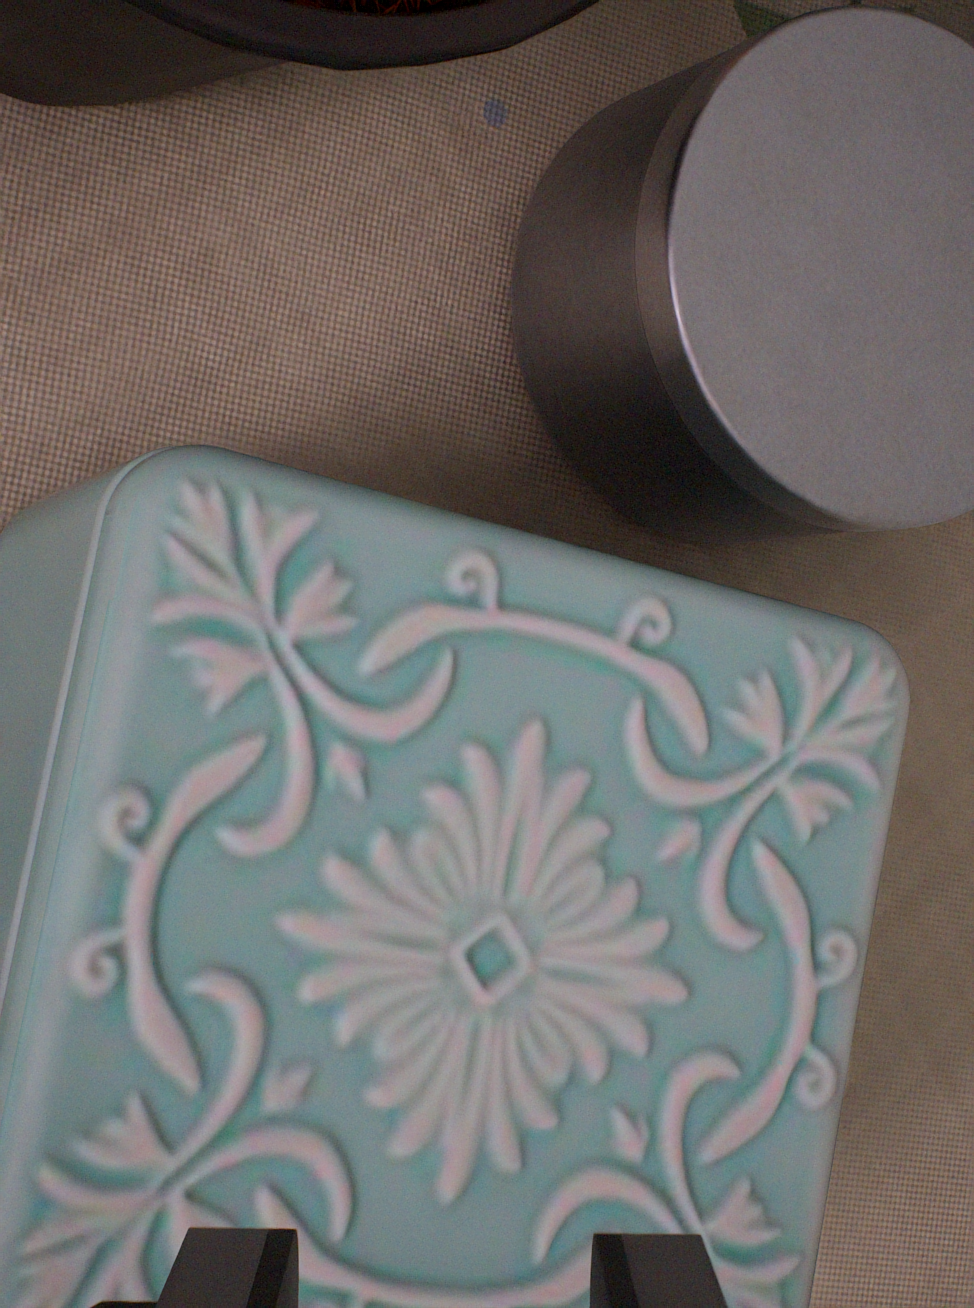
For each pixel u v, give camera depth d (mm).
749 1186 327
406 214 381
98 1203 284
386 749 304
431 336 383
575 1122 317
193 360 363
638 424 363
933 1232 428
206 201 364
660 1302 130
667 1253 140
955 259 364
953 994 431
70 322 354
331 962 300
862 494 355
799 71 351
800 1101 332
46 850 286
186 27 252
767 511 363
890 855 425
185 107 363
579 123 397
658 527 394
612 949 319
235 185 366
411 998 305
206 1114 292
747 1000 329
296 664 297
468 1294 307
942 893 430
